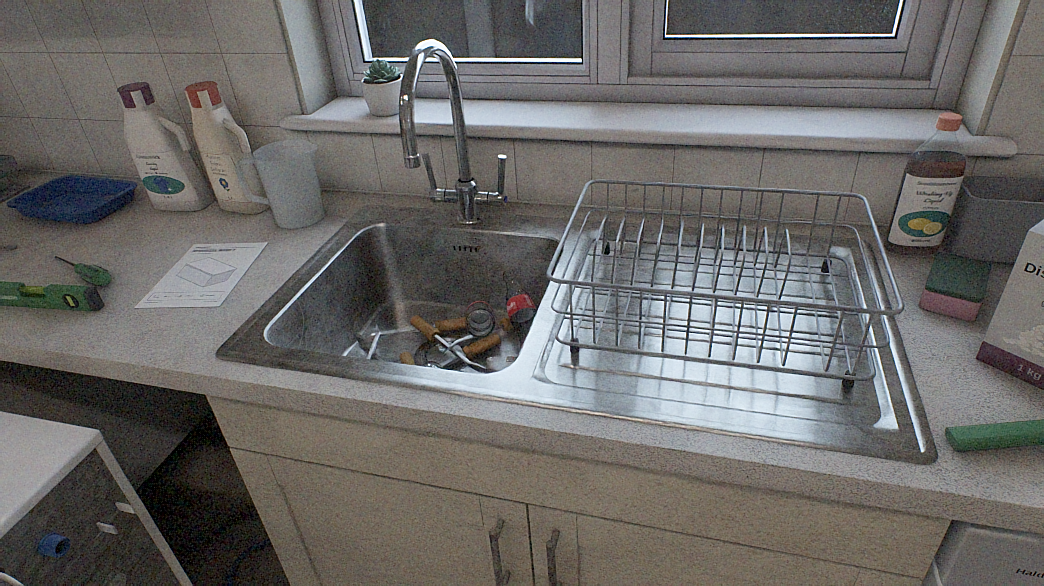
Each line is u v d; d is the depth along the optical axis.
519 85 1.313
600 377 0.870
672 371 0.870
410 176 1.350
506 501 0.930
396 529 1.062
